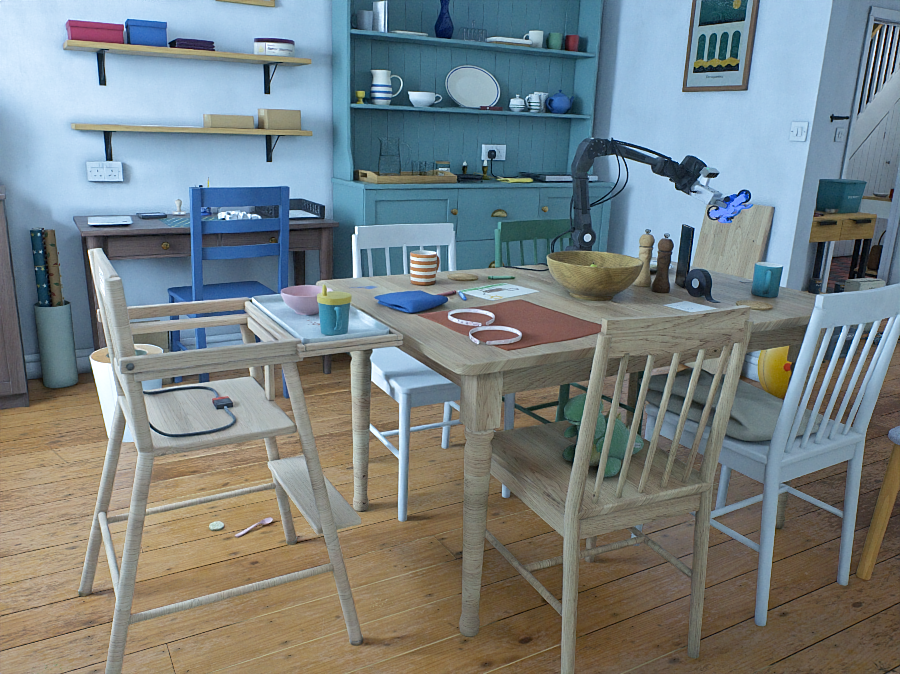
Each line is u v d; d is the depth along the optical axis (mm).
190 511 2383
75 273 3480
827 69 3398
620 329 1417
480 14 4122
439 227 2668
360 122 3939
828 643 1871
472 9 4091
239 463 2725
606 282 2061
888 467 2061
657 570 2156
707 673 1752
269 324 1737
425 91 4077
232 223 3037
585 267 2045
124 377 1455
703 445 2021
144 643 1782
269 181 3817
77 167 3373
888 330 1881
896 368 4156
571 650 1615
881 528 2093
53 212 3371
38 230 3219
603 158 4691
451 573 2105
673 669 1761
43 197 3337
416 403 2293
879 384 1965
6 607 1892
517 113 4193
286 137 3803
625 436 1733
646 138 4355
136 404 1470
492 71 4249
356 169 3995
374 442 2946
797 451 1889
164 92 3471
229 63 3579
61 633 1805
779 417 1806
